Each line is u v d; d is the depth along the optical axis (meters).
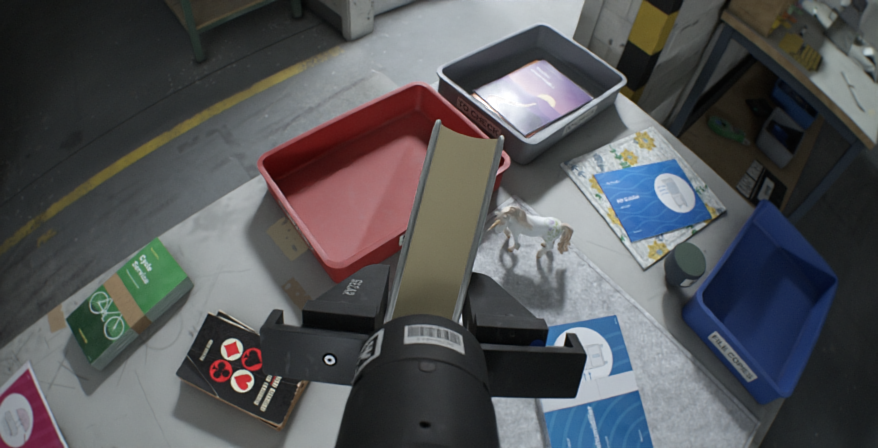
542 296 0.708
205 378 0.571
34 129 1.947
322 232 0.740
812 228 1.949
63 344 0.591
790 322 0.699
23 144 1.886
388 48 2.360
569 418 0.589
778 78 2.107
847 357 1.547
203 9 2.166
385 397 0.149
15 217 1.645
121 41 2.365
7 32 2.525
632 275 0.740
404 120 0.884
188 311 0.651
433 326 0.194
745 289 0.734
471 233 0.277
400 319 0.202
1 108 2.037
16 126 1.957
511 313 0.248
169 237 0.716
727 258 0.695
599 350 0.645
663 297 0.721
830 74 1.207
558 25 2.627
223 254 0.709
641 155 0.887
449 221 0.278
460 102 0.876
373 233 0.745
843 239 1.932
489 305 0.255
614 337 0.657
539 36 1.033
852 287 1.763
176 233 0.721
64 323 0.610
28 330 0.591
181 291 0.656
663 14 1.031
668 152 0.901
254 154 1.918
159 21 2.475
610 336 0.657
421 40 2.417
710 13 1.294
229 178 1.842
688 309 0.681
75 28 2.476
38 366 0.562
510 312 0.249
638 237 0.775
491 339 0.220
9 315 1.395
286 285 0.690
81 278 1.533
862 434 1.331
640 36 1.126
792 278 0.753
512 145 0.830
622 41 1.188
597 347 0.647
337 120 0.789
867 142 1.053
